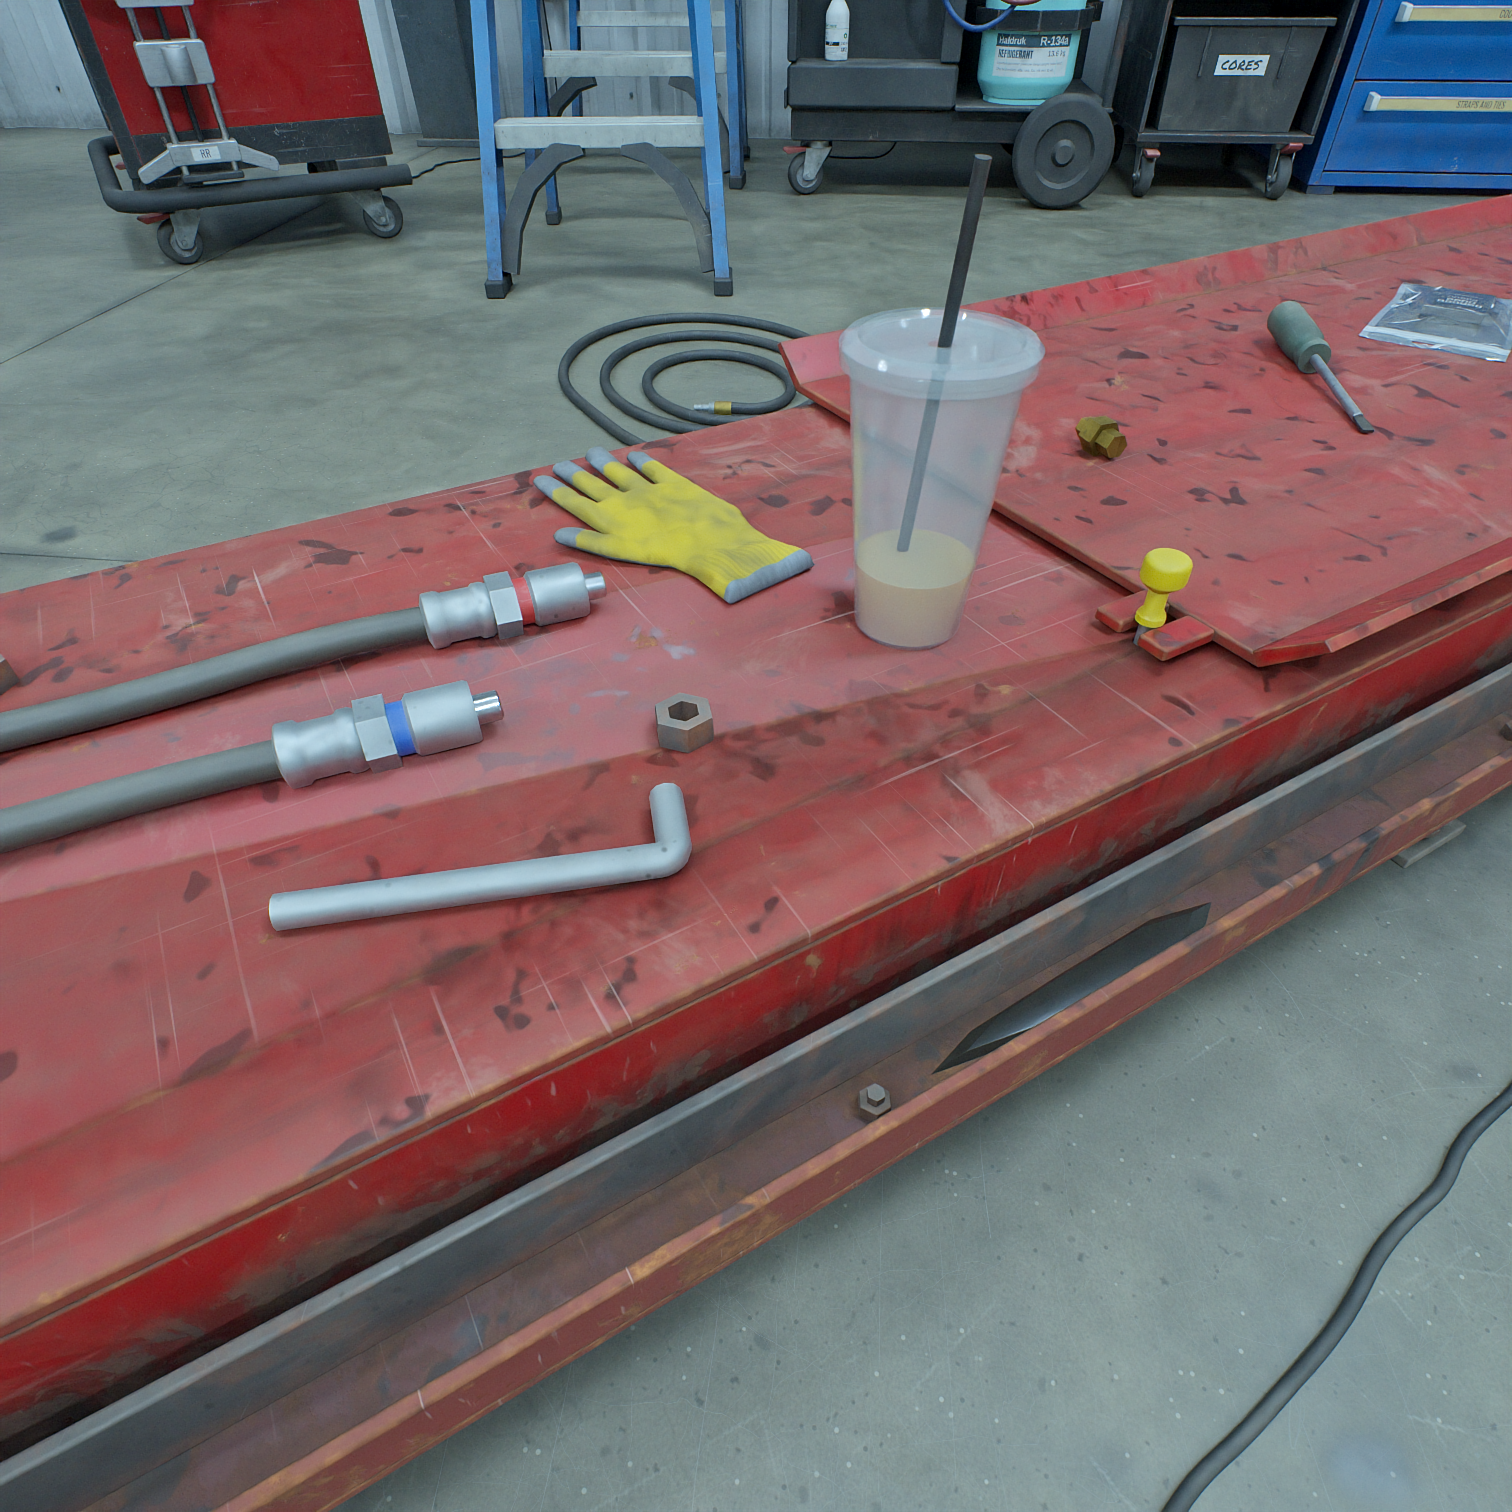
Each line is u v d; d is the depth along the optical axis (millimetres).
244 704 502
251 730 486
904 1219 555
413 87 3092
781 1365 500
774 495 681
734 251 2171
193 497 1256
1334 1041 642
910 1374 496
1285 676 517
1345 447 705
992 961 446
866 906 399
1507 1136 591
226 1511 297
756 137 3289
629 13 2808
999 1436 476
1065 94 2305
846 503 671
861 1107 423
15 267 2096
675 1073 398
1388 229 1120
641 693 508
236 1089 337
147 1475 331
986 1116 603
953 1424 480
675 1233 391
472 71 3223
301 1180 313
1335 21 2279
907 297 1902
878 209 2477
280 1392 344
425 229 2338
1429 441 712
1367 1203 561
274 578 598
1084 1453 470
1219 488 655
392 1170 335
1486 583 587
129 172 1949
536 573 540
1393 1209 558
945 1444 473
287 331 1761
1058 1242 545
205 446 1377
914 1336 510
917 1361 501
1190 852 495
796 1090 419
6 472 1315
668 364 1602
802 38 2428
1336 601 547
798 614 565
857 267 2067
